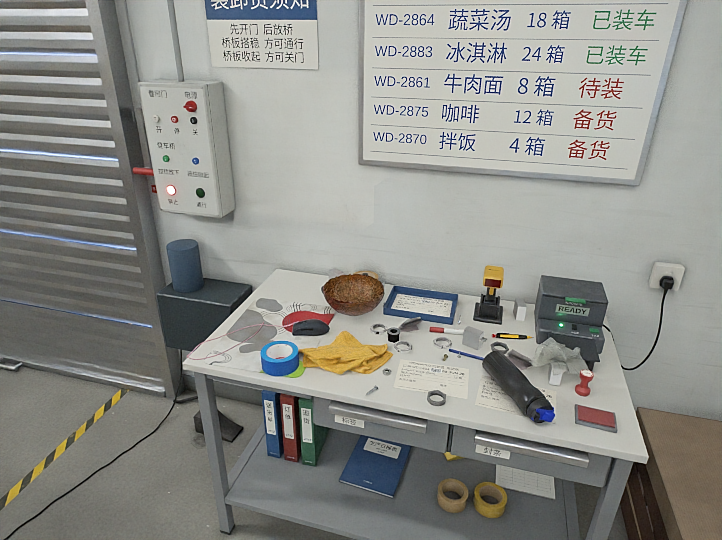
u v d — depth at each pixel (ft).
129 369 8.509
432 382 4.785
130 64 6.381
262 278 7.212
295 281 6.672
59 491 6.771
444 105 5.457
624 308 5.890
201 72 6.153
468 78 5.275
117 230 7.379
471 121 5.447
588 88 5.000
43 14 6.292
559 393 4.653
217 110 6.077
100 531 6.238
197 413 7.678
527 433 4.205
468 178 5.770
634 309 5.861
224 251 7.202
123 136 6.529
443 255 6.261
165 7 5.938
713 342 5.761
